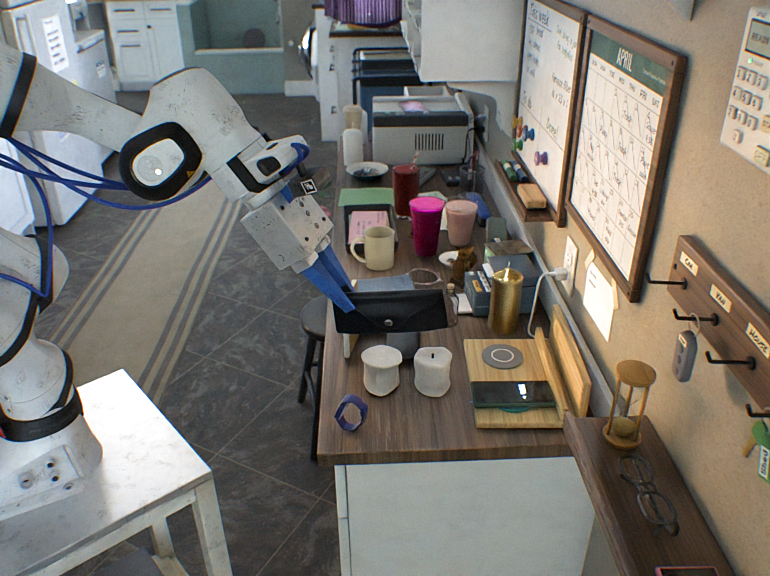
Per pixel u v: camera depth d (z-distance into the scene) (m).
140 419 1.250
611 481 0.919
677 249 0.888
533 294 1.534
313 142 5.180
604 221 1.179
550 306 1.526
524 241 1.760
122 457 1.163
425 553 1.331
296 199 0.920
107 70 4.817
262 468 2.181
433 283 1.687
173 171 0.851
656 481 0.918
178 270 3.363
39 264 1.003
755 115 0.682
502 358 1.372
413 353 1.381
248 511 2.024
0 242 0.966
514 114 1.902
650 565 0.799
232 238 3.694
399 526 1.288
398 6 3.948
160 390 2.530
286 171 0.928
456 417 1.250
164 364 2.674
